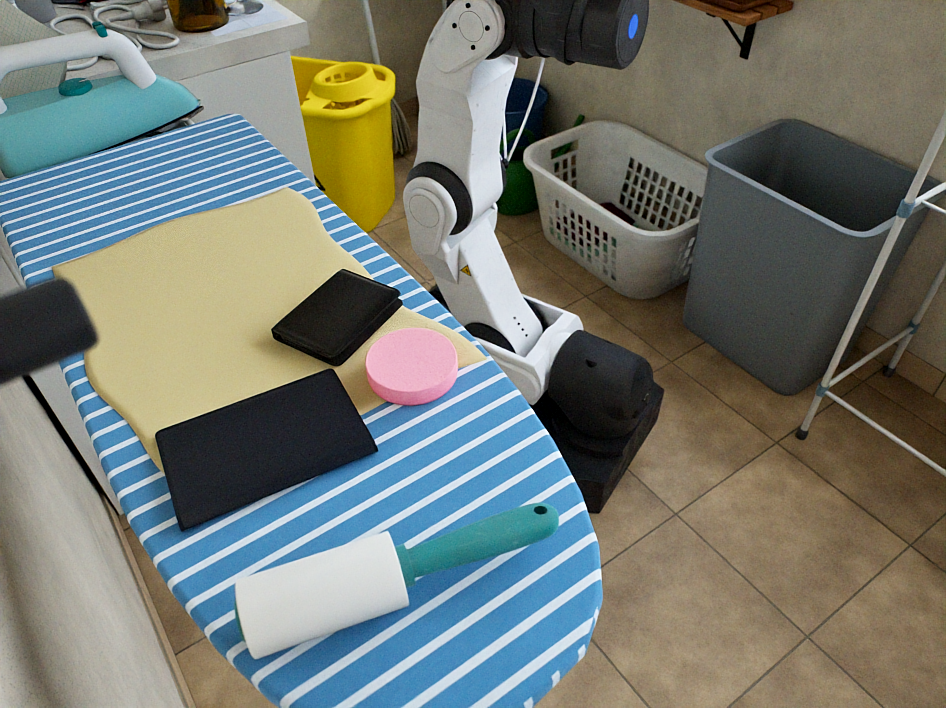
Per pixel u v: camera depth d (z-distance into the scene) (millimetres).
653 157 2178
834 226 1439
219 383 642
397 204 2448
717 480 1617
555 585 498
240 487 549
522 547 496
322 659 465
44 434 1211
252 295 729
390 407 618
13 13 944
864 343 1878
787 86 1764
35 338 204
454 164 1262
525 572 505
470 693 448
